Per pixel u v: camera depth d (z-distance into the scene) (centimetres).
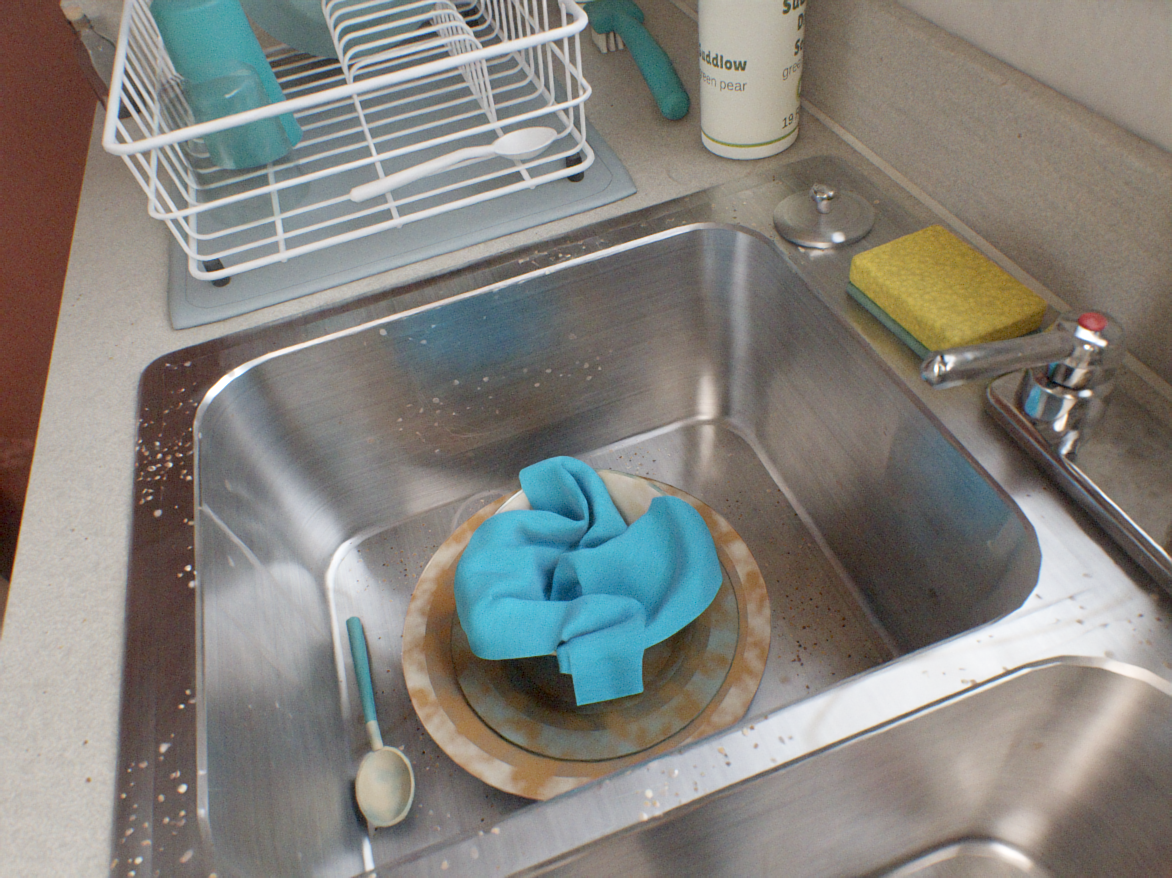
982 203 52.7
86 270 65.8
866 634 56.1
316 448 61.0
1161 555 35.4
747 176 62.4
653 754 50.5
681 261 60.9
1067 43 45.2
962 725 36.2
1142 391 44.0
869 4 57.4
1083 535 38.4
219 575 45.7
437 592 60.4
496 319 59.0
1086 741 37.9
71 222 110.0
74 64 98.1
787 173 62.0
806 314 54.5
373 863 50.1
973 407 44.4
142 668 39.7
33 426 128.3
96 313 61.5
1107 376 38.4
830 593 58.6
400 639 60.4
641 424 70.2
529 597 54.3
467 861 32.1
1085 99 45.3
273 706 46.1
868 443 51.5
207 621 42.0
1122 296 44.6
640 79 76.4
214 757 37.4
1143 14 40.5
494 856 32.1
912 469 47.5
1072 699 36.4
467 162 64.6
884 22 56.1
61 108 100.7
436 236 62.3
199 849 33.7
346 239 59.4
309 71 80.6
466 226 62.7
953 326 44.8
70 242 111.6
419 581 61.0
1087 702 36.3
